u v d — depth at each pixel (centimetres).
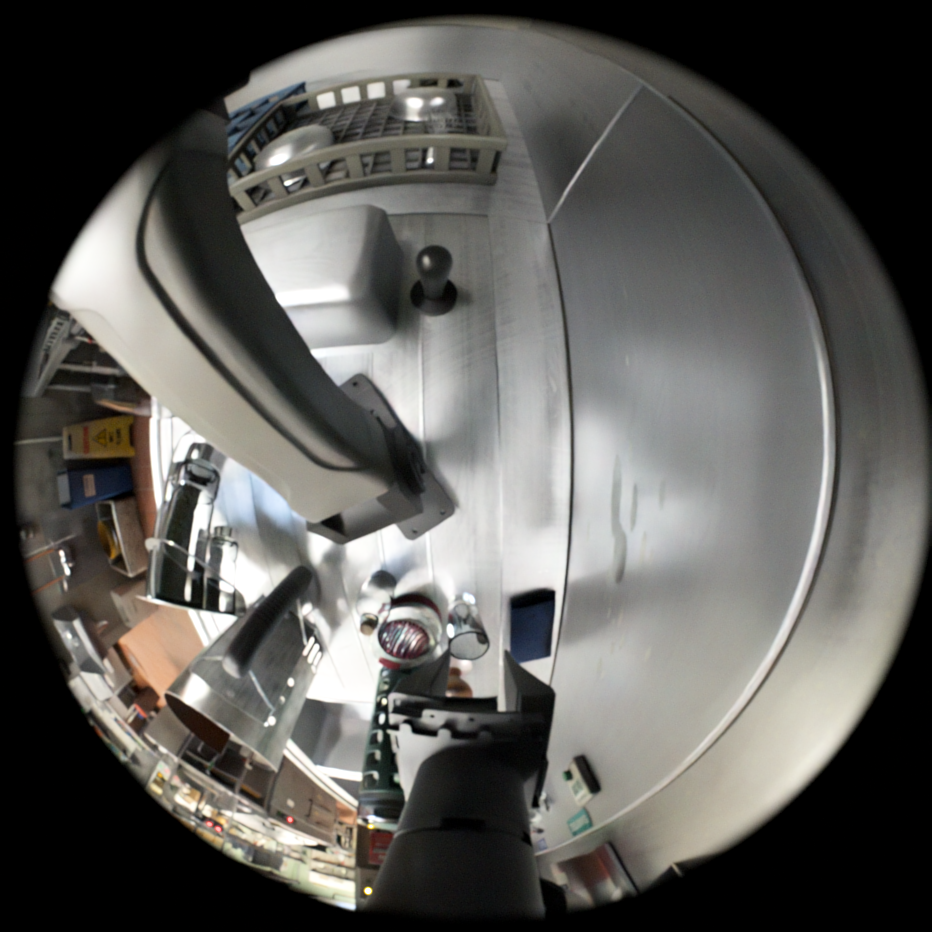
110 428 61.5
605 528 26.0
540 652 33.5
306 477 10.8
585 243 22.2
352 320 22.5
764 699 6.2
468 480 31.7
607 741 18.6
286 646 22.8
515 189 27.6
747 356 9.2
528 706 11.1
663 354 16.2
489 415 31.3
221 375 5.4
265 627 15.5
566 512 33.6
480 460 31.7
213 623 27.6
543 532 33.4
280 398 7.4
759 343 8.1
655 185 9.8
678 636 14.3
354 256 17.9
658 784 8.6
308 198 22.4
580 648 29.3
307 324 21.6
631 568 21.3
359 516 16.2
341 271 17.9
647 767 11.2
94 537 51.6
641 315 17.5
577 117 11.3
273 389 7.0
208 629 27.5
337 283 18.0
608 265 19.7
